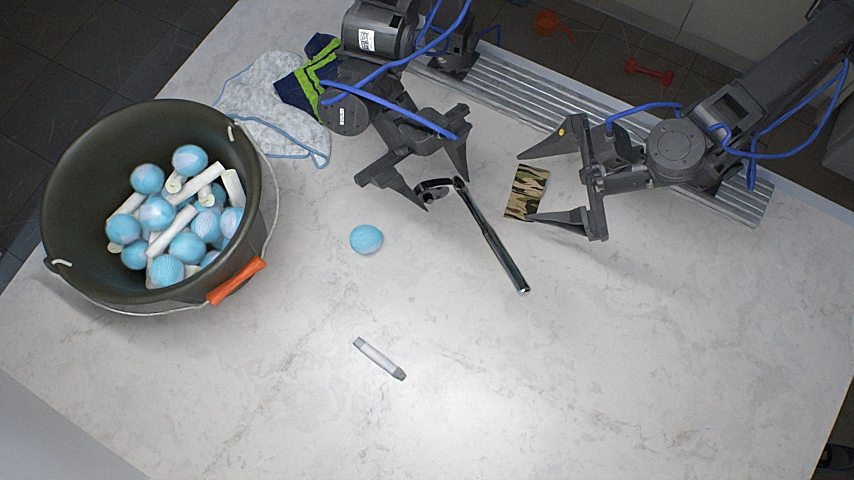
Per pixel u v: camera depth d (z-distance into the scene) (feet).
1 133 6.740
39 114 6.792
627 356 3.378
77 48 7.069
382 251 3.643
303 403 3.379
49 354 3.528
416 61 3.960
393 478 3.229
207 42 4.194
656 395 3.300
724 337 3.381
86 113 6.756
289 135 3.769
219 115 3.101
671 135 2.356
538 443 3.252
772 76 2.473
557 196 3.703
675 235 3.590
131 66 6.931
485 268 3.581
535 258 3.586
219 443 3.325
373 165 2.695
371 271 3.607
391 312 3.523
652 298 3.476
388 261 3.621
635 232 3.608
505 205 3.700
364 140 3.884
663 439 3.222
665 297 3.474
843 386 3.250
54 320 3.595
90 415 3.401
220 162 3.489
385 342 3.469
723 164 3.293
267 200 3.783
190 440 3.336
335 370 3.430
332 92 2.363
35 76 6.974
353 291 3.573
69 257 2.948
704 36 6.086
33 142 6.673
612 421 3.269
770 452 3.163
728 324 3.404
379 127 2.645
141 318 3.576
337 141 3.891
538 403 3.321
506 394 3.345
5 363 3.520
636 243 3.586
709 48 6.491
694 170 2.481
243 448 3.312
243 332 3.523
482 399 3.343
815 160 6.161
